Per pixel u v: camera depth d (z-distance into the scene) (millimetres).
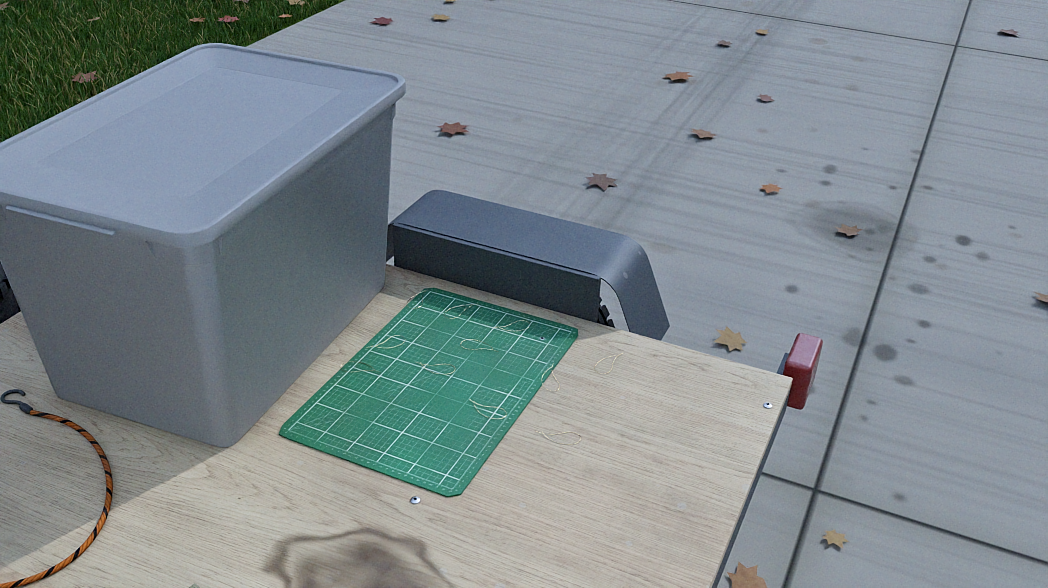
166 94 1566
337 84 1619
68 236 1296
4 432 1459
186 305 1290
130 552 1277
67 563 1253
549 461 1441
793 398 1666
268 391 1497
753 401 1569
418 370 1606
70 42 3843
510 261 1755
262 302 1407
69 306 1383
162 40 3850
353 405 1529
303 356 1575
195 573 1252
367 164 1603
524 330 1707
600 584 1256
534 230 1823
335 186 1519
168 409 1433
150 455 1427
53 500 1349
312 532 1314
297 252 1463
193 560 1269
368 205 1649
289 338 1514
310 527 1321
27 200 1260
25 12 4013
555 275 1728
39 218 1297
